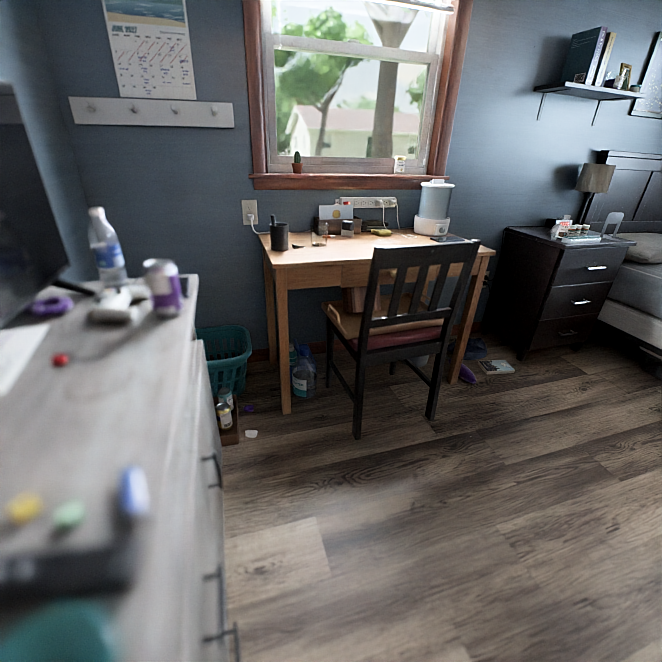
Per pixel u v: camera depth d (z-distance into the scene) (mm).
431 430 1536
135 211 1457
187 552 522
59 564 291
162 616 443
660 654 830
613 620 899
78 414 480
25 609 273
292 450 1414
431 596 952
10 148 674
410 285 2050
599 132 1917
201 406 879
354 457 1390
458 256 1174
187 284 915
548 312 1895
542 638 865
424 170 1799
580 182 1941
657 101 1916
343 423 1562
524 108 1725
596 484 1293
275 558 1034
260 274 1753
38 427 455
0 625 262
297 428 1526
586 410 1678
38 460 407
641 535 1113
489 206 1945
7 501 358
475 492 1257
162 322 737
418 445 1455
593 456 1417
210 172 1469
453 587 974
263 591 954
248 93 1363
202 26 1230
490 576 1001
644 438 1513
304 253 1354
